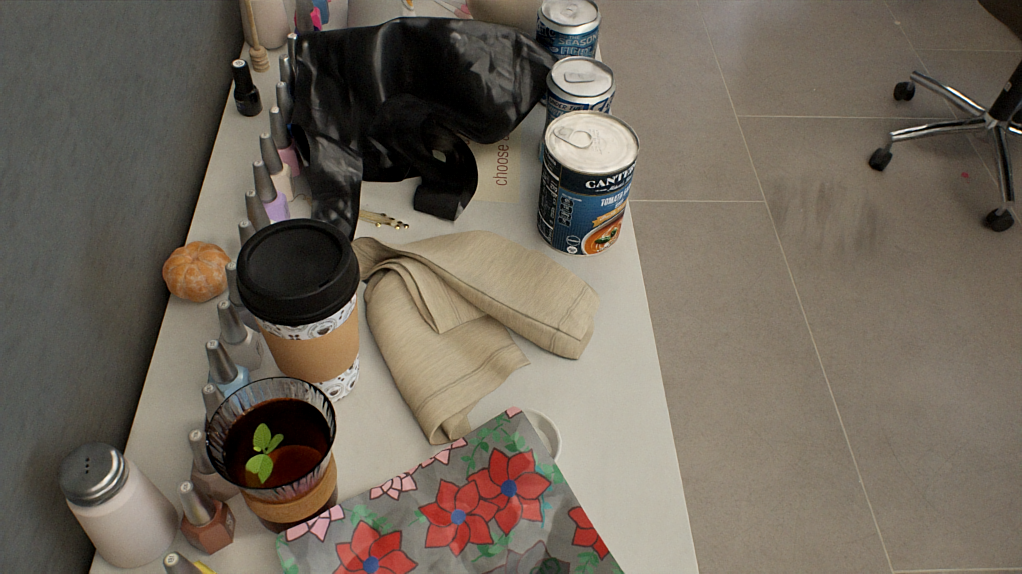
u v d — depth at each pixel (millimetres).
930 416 1579
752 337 1681
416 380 667
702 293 1750
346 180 792
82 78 591
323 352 604
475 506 613
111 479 507
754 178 1997
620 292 764
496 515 609
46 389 539
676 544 609
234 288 669
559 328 703
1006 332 1724
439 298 713
